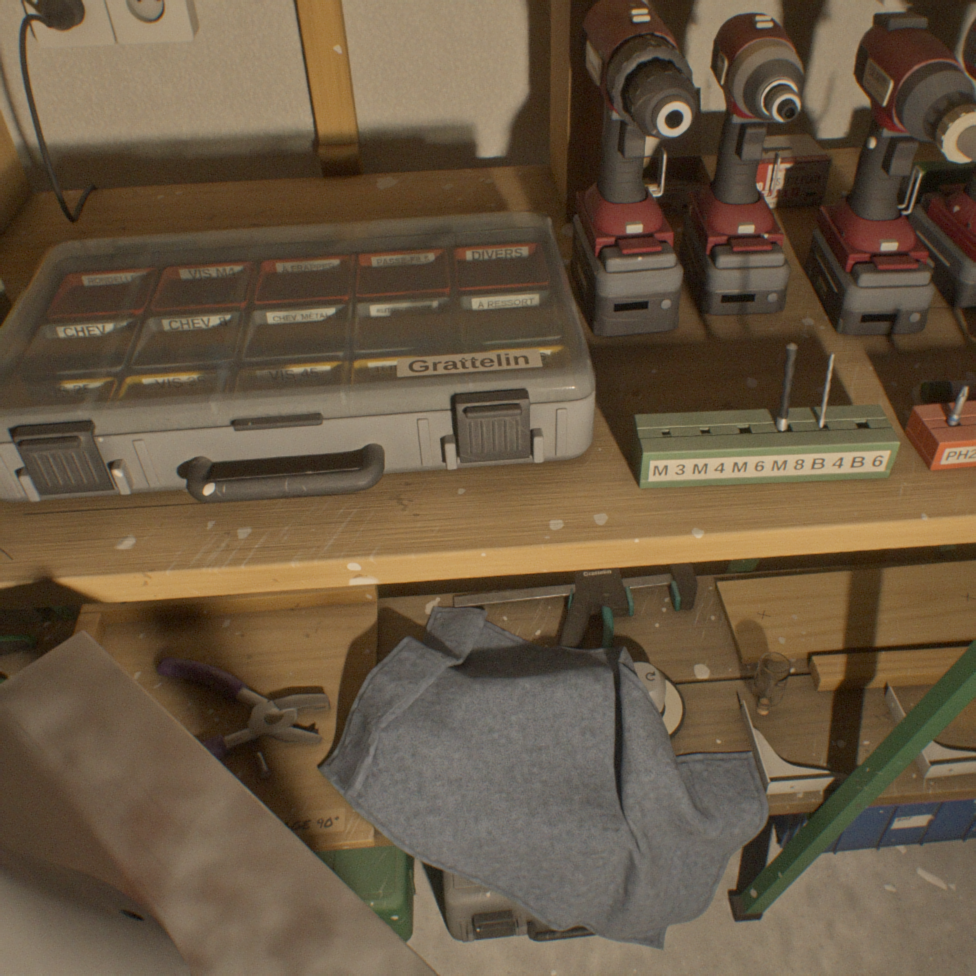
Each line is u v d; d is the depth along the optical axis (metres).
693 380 0.767
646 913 1.169
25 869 0.349
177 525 0.655
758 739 1.189
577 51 0.865
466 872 1.152
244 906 0.434
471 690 1.174
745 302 0.826
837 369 0.774
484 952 1.259
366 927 0.425
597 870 1.138
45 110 1.061
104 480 0.641
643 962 1.244
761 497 0.661
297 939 0.422
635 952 1.253
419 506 0.663
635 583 1.385
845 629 1.315
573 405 0.651
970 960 1.235
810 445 0.650
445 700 1.167
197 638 1.333
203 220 1.008
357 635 1.329
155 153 1.103
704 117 1.120
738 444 0.652
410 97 1.080
